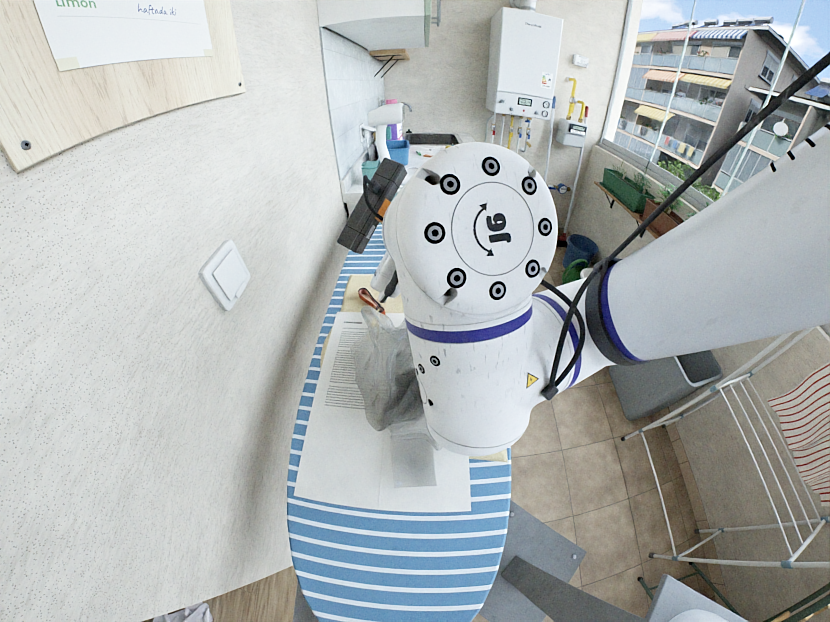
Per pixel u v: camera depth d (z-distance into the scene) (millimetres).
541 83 1187
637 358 144
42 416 59
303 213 581
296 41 392
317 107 576
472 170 118
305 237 602
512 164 121
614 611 169
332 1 415
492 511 239
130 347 157
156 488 143
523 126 1644
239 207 343
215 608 369
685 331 97
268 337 438
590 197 1819
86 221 108
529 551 636
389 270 314
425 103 1576
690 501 592
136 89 118
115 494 96
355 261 604
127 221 153
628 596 392
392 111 707
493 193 123
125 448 125
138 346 167
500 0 1002
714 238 76
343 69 694
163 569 102
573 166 1822
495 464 286
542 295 215
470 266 128
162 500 144
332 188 768
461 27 1168
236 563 205
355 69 821
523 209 128
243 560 220
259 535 281
